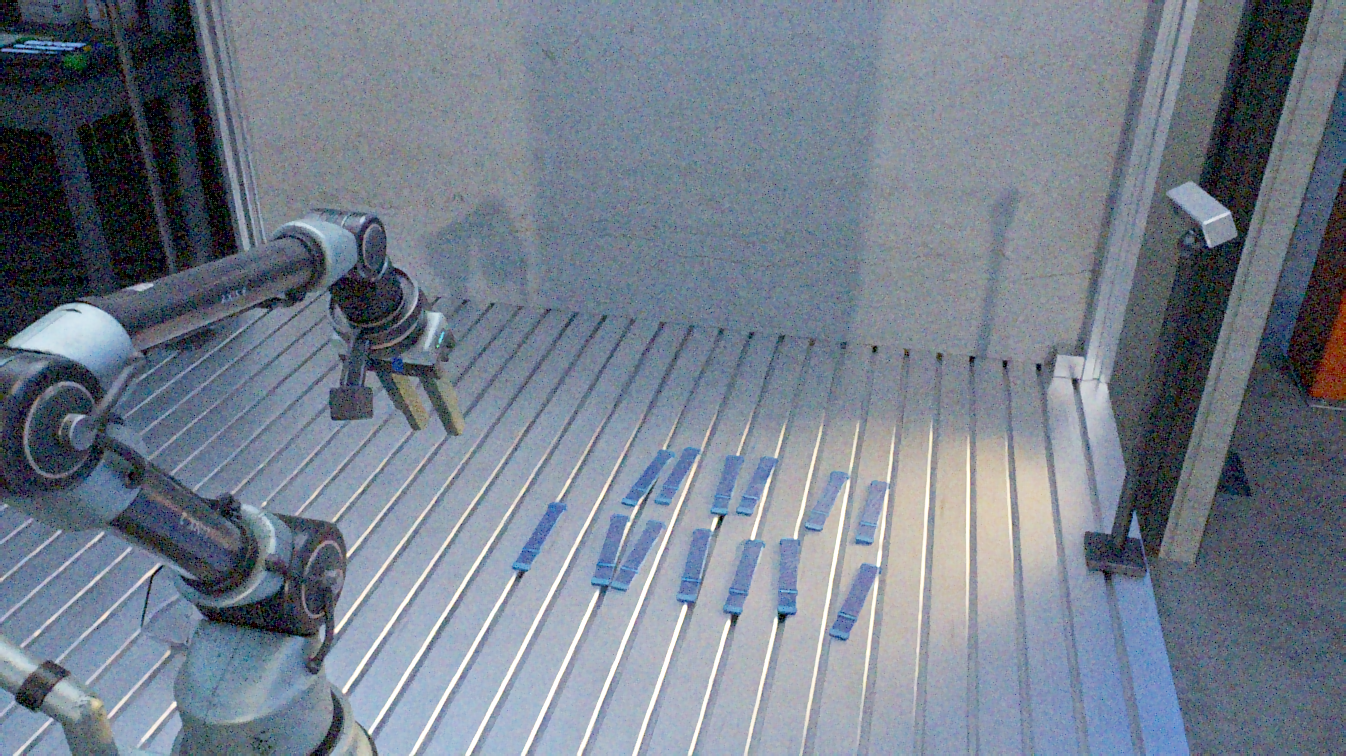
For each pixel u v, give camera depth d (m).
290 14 1.719
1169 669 1.120
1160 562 2.523
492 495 1.376
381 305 0.799
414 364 0.852
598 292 1.819
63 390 0.488
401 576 1.236
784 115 1.612
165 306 0.575
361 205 1.848
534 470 1.426
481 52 1.675
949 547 1.291
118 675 1.100
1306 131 2.056
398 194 1.821
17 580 1.227
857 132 1.598
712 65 1.602
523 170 1.749
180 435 1.500
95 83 2.870
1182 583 2.459
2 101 2.789
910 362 1.698
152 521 0.581
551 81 1.670
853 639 1.152
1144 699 1.083
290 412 1.549
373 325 0.811
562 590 1.217
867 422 1.539
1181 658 2.250
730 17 1.565
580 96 1.671
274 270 0.667
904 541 1.300
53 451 0.486
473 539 1.296
